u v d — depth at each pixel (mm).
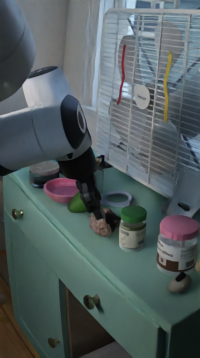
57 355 847
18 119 541
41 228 846
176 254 638
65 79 643
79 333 831
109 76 1172
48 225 813
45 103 563
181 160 997
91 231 770
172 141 954
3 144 520
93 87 1551
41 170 940
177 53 970
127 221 704
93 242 727
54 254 796
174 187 944
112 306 618
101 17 1536
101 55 1207
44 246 838
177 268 641
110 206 903
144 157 1034
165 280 630
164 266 647
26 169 1058
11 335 1091
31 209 891
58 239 774
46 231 824
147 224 834
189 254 647
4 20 332
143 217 717
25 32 375
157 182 1038
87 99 1595
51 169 957
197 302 576
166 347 537
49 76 604
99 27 1535
